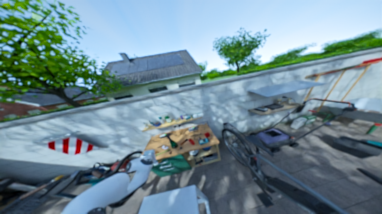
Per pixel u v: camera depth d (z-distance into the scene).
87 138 1.179
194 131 1.266
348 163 1.004
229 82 1.126
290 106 1.291
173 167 1.035
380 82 1.767
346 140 1.128
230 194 0.938
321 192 0.829
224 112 1.399
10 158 1.124
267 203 0.667
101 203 0.257
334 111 1.485
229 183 1.034
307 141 1.369
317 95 1.611
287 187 0.604
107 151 1.378
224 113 1.411
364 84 1.701
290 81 1.287
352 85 1.534
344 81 1.541
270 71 1.115
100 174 0.636
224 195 0.939
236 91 1.222
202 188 1.037
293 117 1.862
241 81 1.151
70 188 1.359
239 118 1.548
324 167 1.010
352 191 0.800
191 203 0.531
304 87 1.032
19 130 0.960
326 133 1.443
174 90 1.012
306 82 1.157
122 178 0.345
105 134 1.199
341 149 1.125
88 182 0.722
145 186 1.179
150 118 1.196
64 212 0.222
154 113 1.165
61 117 0.969
